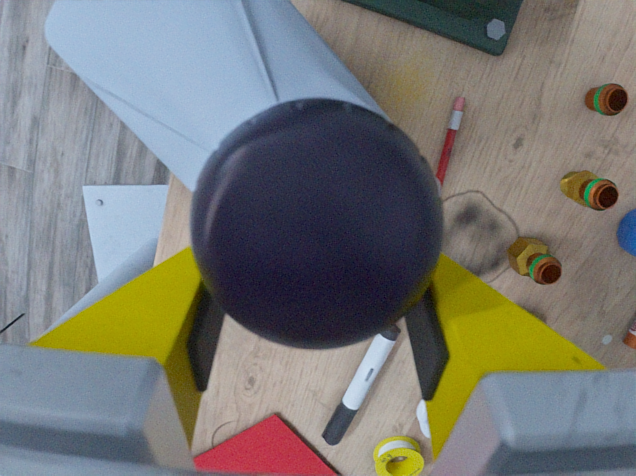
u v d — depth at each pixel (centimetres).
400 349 35.1
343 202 5.8
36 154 112.9
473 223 31.3
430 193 6.0
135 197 115.8
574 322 34.2
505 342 6.5
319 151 5.6
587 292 33.2
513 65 27.5
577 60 27.3
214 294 6.5
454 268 8.5
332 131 5.6
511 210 31.0
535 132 29.0
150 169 114.4
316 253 6.1
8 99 107.6
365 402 37.0
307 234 6.0
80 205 117.9
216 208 5.9
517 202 30.7
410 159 5.8
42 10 100.1
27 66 104.8
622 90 25.5
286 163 5.7
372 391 36.5
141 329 6.3
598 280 32.9
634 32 26.5
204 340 7.3
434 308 7.8
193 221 6.2
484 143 29.3
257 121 5.9
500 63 27.5
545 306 33.7
